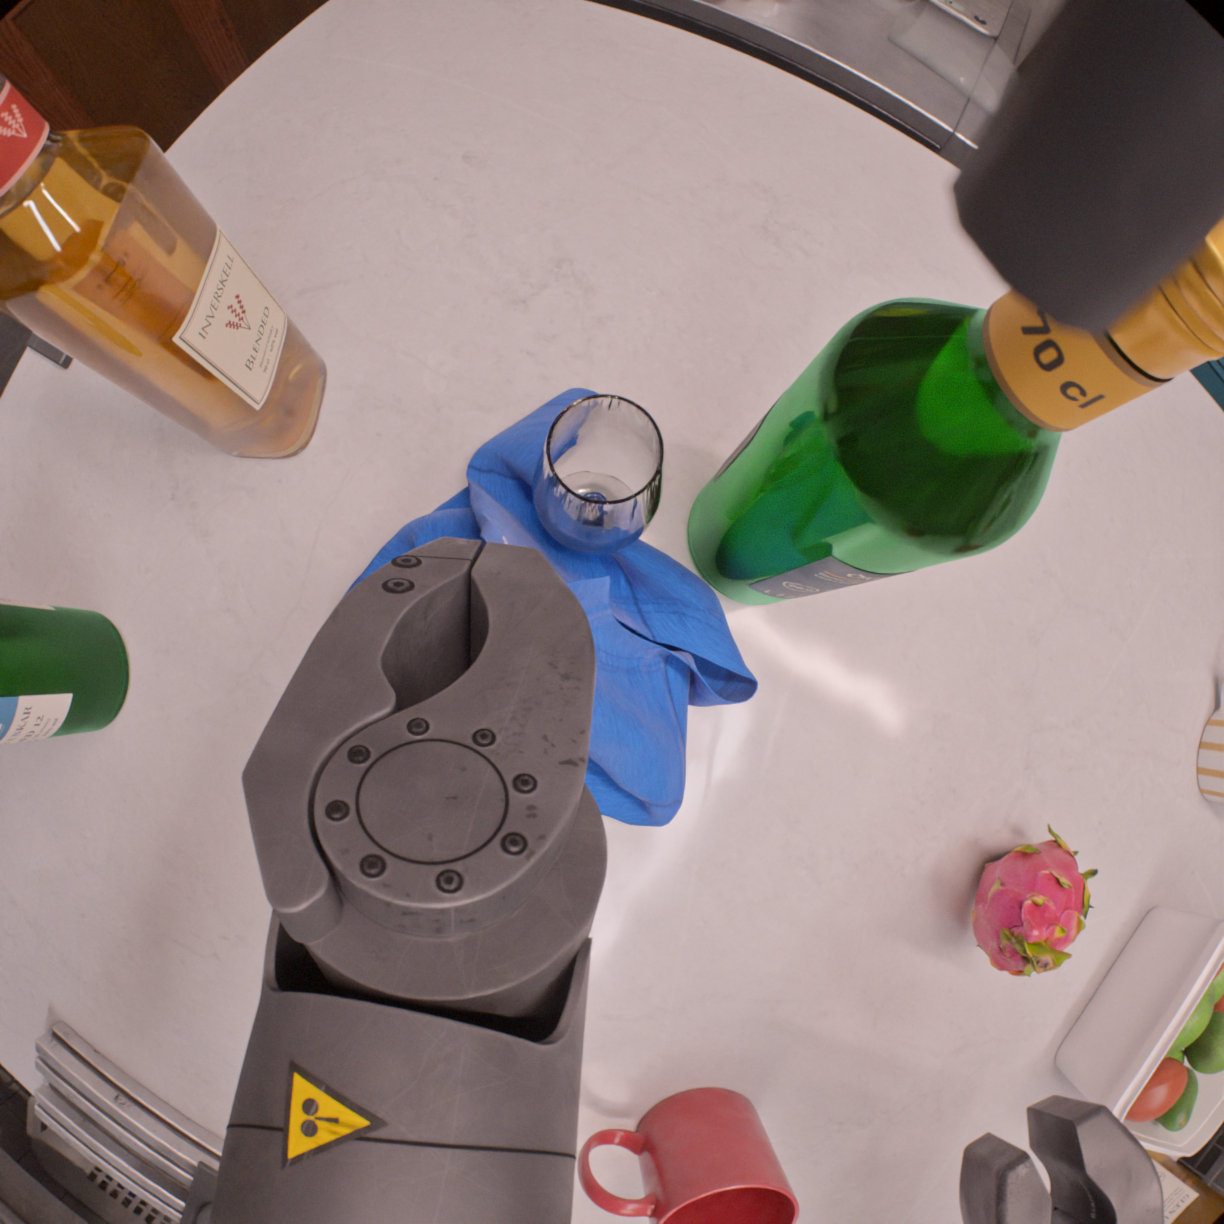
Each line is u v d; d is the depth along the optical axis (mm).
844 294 363
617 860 339
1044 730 358
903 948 346
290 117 347
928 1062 344
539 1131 83
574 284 352
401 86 353
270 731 114
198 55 808
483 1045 87
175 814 324
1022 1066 348
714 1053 337
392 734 118
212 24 757
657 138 361
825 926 344
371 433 341
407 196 349
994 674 357
